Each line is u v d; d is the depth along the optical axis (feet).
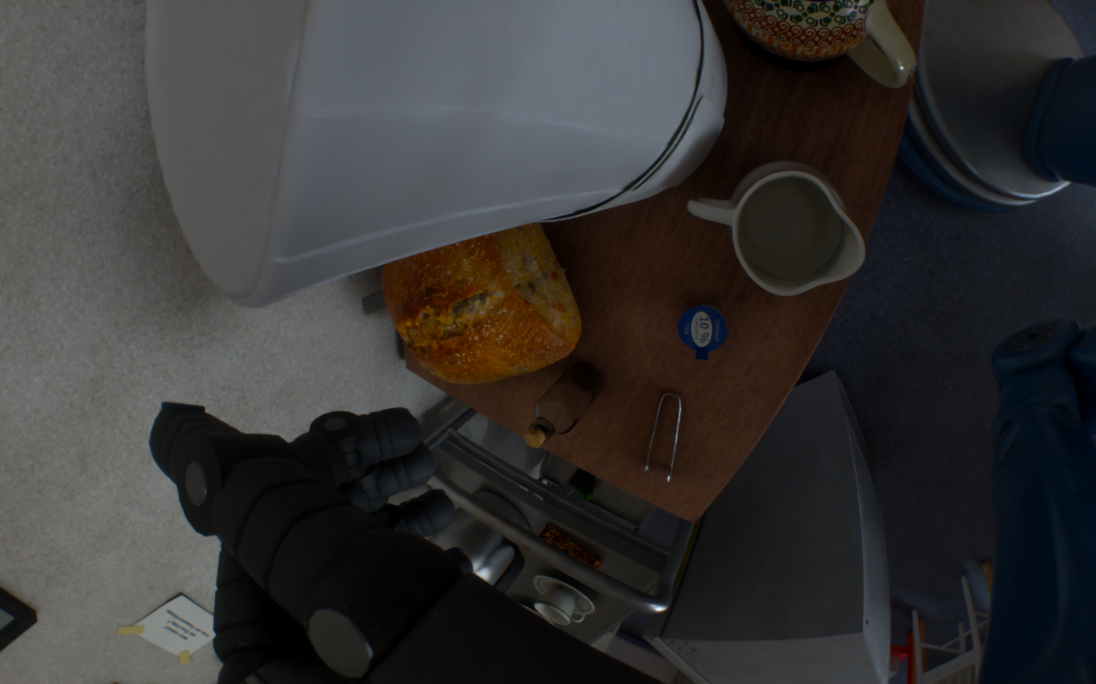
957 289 2.054
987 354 1.987
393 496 2.190
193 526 0.177
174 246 0.719
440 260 0.890
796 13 0.320
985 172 1.144
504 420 1.516
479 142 0.198
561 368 1.224
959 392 2.284
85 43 0.263
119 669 0.542
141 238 0.622
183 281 0.778
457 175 0.216
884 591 1.668
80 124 0.355
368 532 0.193
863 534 1.547
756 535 2.176
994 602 0.197
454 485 1.627
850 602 1.215
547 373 1.268
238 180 0.165
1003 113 0.880
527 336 0.918
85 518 0.548
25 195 0.287
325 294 1.279
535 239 0.912
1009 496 0.311
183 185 0.268
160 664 0.753
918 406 2.628
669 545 5.541
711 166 0.725
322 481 0.235
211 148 0.180
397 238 0.247
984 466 2.200
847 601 1.234
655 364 1.027
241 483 0.180
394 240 0.248
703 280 0.852
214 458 0.182
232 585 0.181
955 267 2.008
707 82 0.441
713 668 1.789
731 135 0.669
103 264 0.542
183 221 0.304
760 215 0.699
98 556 0.577
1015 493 0.293
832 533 1.691
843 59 0.457
